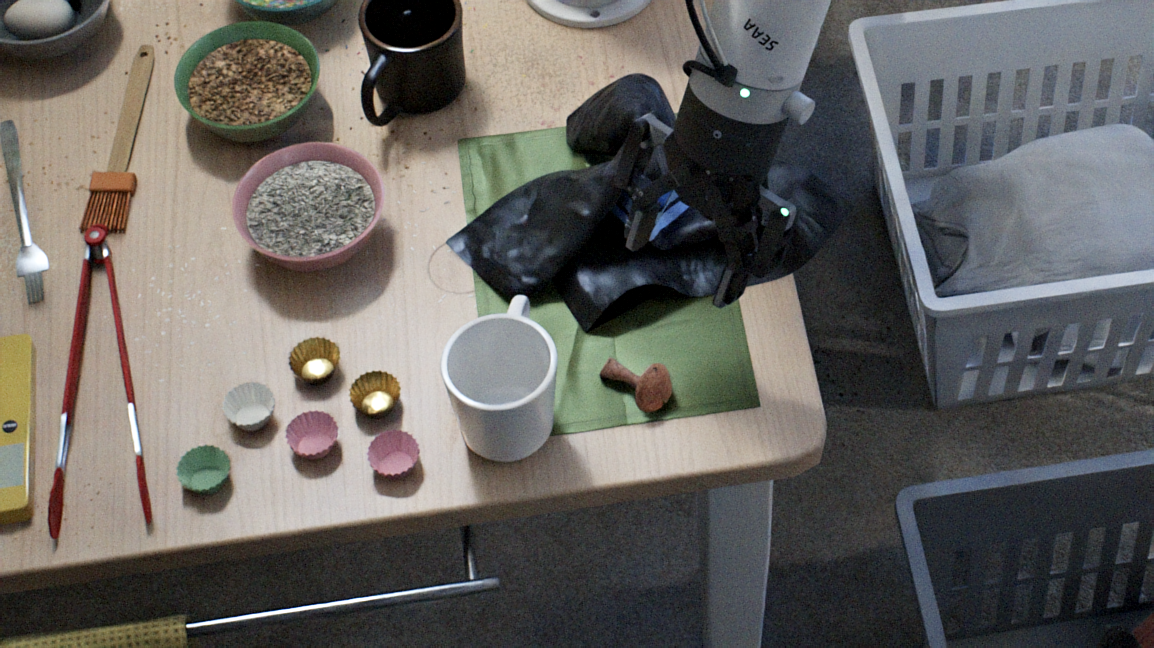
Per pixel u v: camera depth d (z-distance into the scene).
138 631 1.594
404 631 2.364
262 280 1.735
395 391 1.664
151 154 1.810
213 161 1.808
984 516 2.227
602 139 1.782
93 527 1.591
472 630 2.368
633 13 1.924
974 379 2.593
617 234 1.768
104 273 1.733
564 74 1.883
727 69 1.475
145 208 1.775
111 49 1.880
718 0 1.476
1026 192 2.550
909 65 2.639
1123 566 2.343
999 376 2.597
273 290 1.729
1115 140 2.581
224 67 1.821
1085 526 2.275
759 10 1.451
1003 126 2.745
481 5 1.930
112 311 1.710
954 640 2.379
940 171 2.780
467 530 1.664
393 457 1.637
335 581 2.398
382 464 1.633
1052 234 2.527
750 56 1.469
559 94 1.869
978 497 2.202
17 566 1.569
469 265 1.749
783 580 2.421
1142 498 2.260
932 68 2.650
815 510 2.478
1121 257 2.515
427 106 1.825
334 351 1.679
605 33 1.915
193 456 1.617
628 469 1.640
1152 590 2.431
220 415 1.655
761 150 1.518
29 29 1.827
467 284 1.740
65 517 1.595
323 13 1.884
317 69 1.805
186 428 1.646
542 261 1.719
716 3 1.480
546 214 1.750
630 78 1.806
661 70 1.890
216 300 1.721
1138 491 2.250
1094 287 2.356
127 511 1.600
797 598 2.407
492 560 2.422
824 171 2.788
